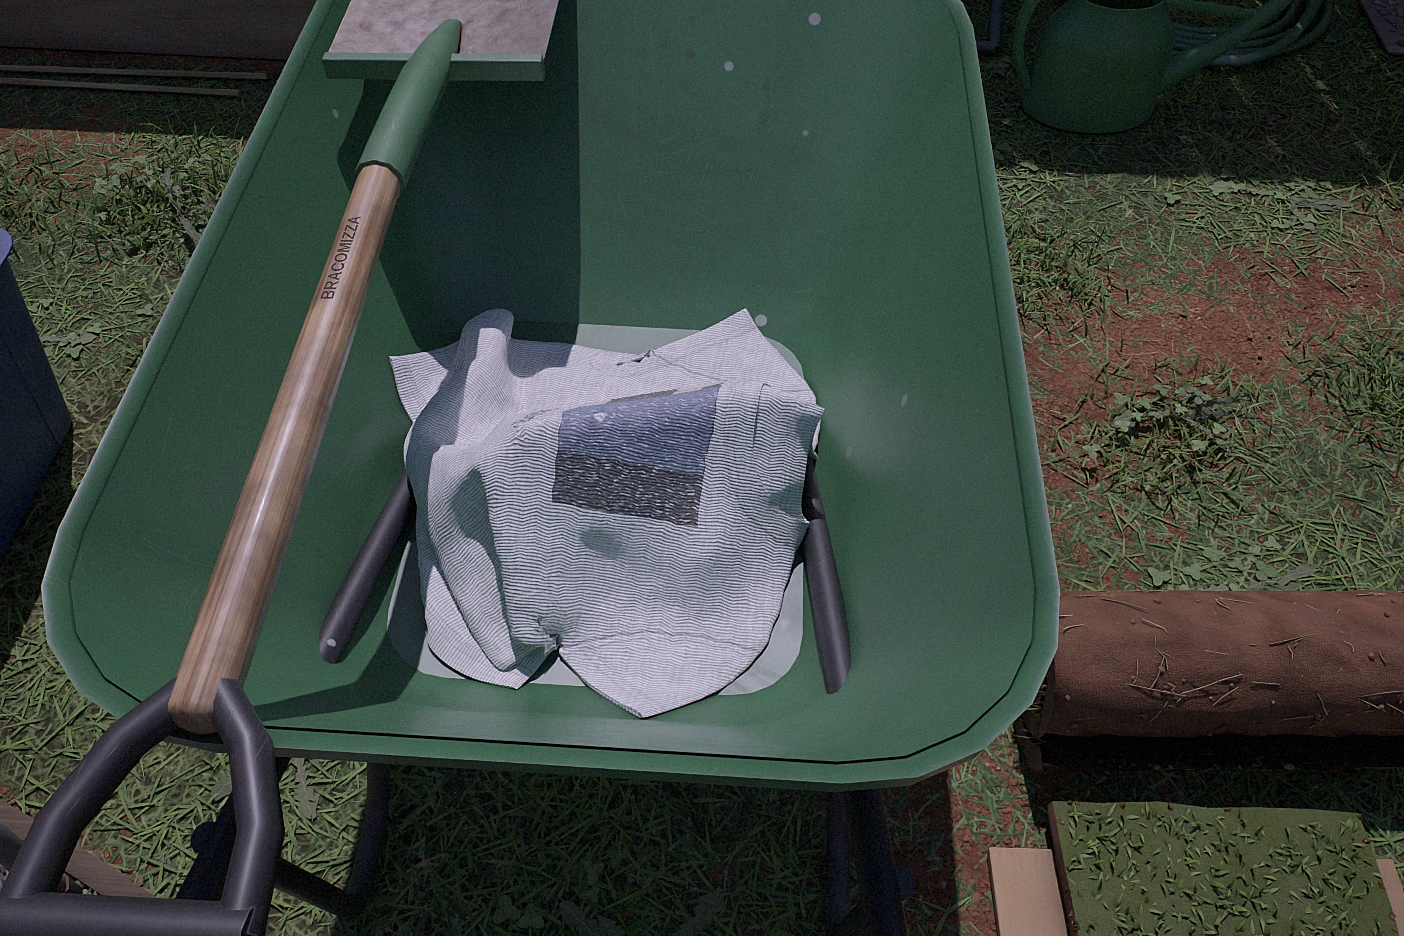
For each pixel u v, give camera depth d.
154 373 0.799
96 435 1.506
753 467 0.954
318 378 0.750
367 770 1.146
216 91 1.953
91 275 1.692
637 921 1.137
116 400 1.544
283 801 1.208
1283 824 1.162
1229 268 1.739
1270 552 1.419
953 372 0.882
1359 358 1.615
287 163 0.978
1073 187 1.853
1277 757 1.225
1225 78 2.043
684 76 1.165
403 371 1.073
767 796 1.220
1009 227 1.791
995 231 0.902
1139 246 1.767
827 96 1.159
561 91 1.169
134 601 0.734
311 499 0.923
